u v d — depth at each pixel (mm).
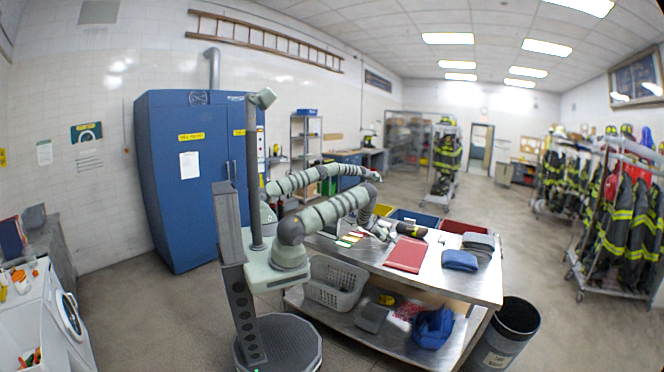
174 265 2250
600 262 1265
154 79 2392
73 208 1818
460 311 1715
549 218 3822
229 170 2680
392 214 2264
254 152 980
